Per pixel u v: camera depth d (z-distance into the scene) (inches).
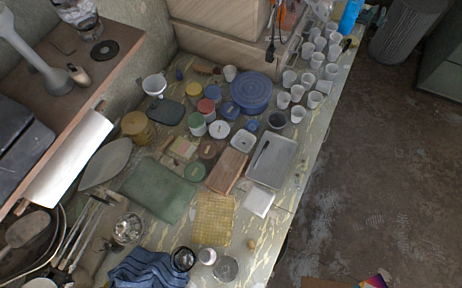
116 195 35.84
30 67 22.85
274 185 38.55
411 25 77.09
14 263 28.14
